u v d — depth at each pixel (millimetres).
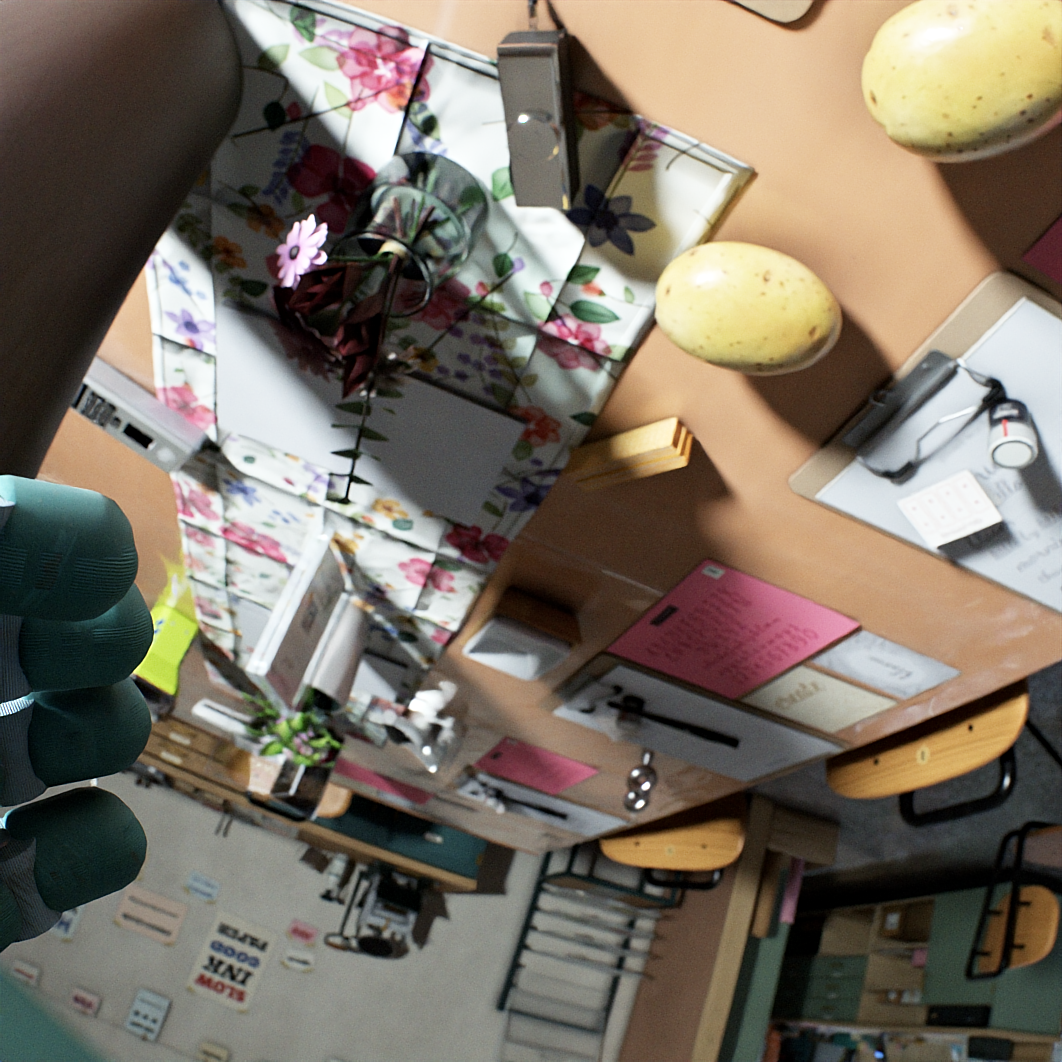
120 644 102
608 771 1292
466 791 1658
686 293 411
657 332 507
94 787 116
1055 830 1735
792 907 3504
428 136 426
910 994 3925
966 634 687
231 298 584
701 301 408
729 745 1011
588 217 446
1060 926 3555
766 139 374
